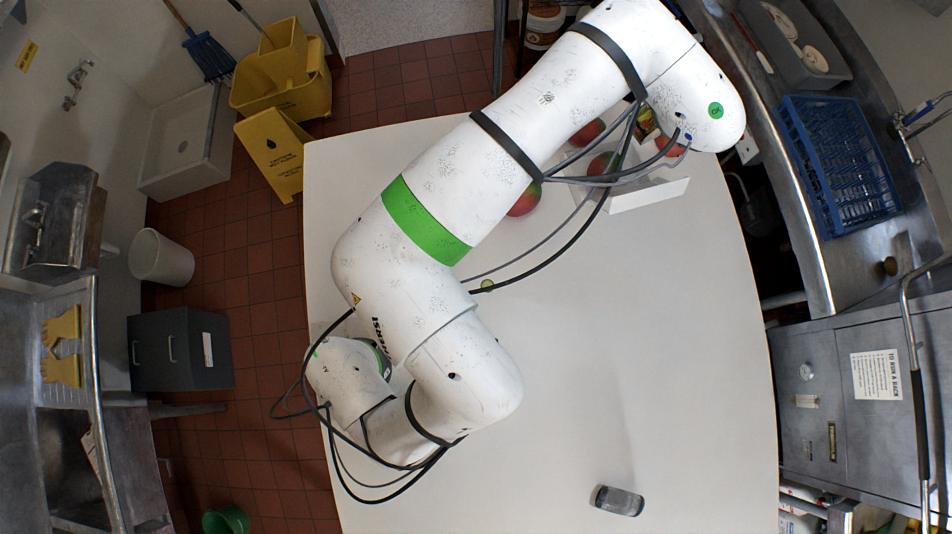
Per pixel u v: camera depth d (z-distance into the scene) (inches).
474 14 89.18
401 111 81.68
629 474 34.82
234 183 78.83
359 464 35.89
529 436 36.38
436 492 35.06
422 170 16.47
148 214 73.39
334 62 83.58
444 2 90.77
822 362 36.32
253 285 72.72
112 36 50.40
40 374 33.35
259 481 62.45
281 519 60.39
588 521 33.66
